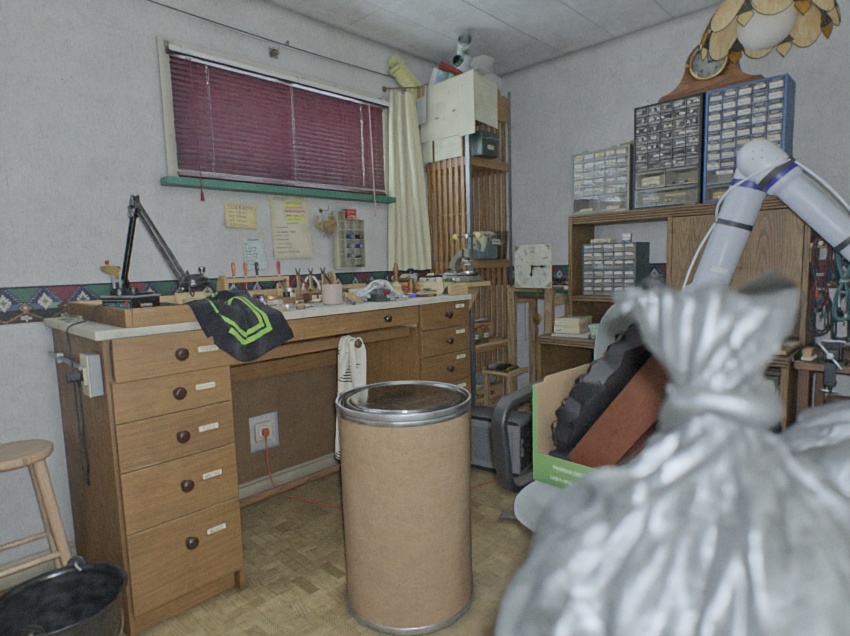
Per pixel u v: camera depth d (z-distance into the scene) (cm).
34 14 175.5
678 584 32.4
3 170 171.9
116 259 197.3
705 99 237.0
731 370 37.7
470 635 149.4
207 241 221.7
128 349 139.3
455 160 282.2
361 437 147.7
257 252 238.2
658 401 116.7
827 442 59.8
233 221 229.1
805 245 211.2
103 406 145.3
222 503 164.9
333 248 267.8
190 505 157.6
